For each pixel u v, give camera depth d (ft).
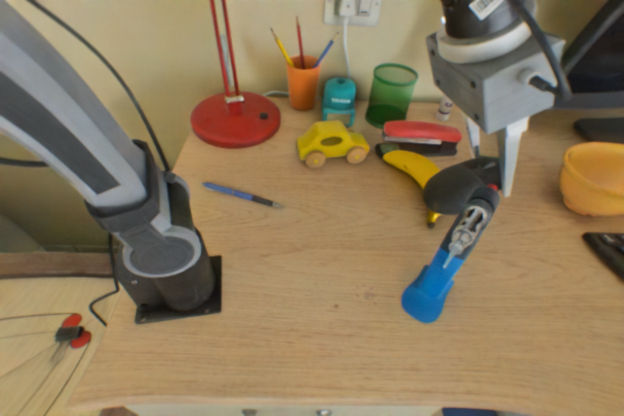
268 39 2.241
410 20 2.153
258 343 1.185
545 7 2.121
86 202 0.801
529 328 1.268
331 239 1.517
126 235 0.839
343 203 1.678
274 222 1.571
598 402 1.134
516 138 1.035
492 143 2.096
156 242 0.892
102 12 2.124
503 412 1.938
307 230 1.546
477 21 0.837
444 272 1.169
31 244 3.830
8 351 1.923
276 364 1.140
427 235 1.560
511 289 1.381
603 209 1.551
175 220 0.941
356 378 1.120
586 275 1.448
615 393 1.160
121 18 2.143
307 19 2.150
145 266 0.945
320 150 1.815
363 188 1.761
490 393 1.107
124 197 0.801
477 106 0.944
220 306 1.259
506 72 0.837
